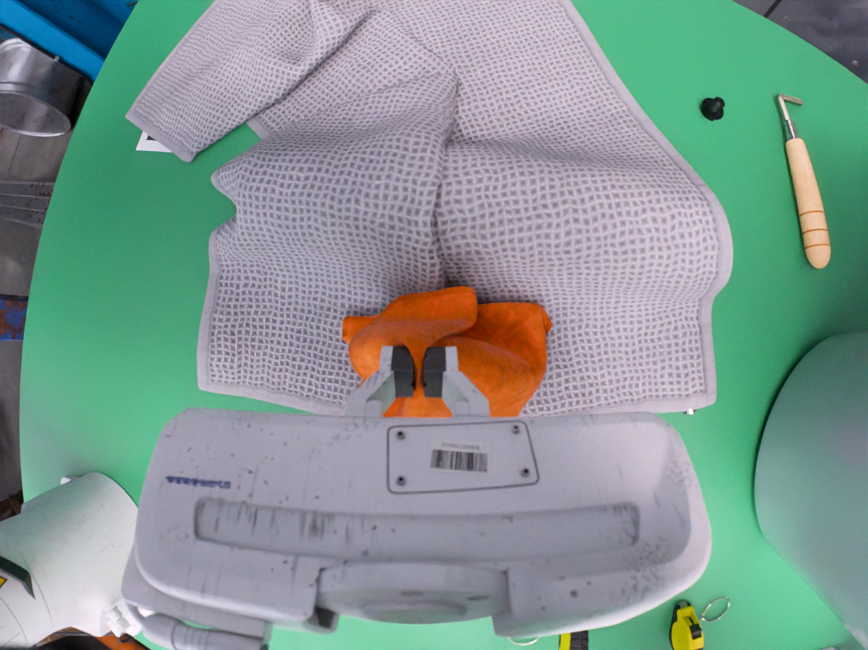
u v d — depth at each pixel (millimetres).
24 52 795
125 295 323
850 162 241
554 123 273
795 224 252
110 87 337
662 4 266
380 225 224
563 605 86
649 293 235
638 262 213
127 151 328
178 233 316
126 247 324
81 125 342
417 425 141
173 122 310
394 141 221
